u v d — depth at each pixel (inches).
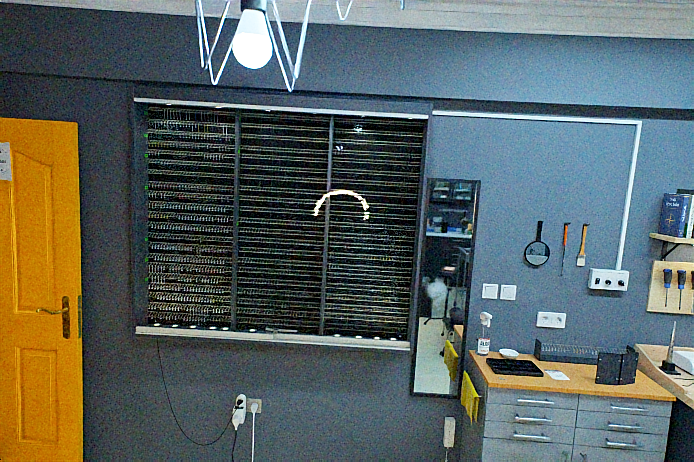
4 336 100.34
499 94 91.65
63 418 101.85
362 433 106.06
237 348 104.07
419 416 105.16
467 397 93.27
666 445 90.18
